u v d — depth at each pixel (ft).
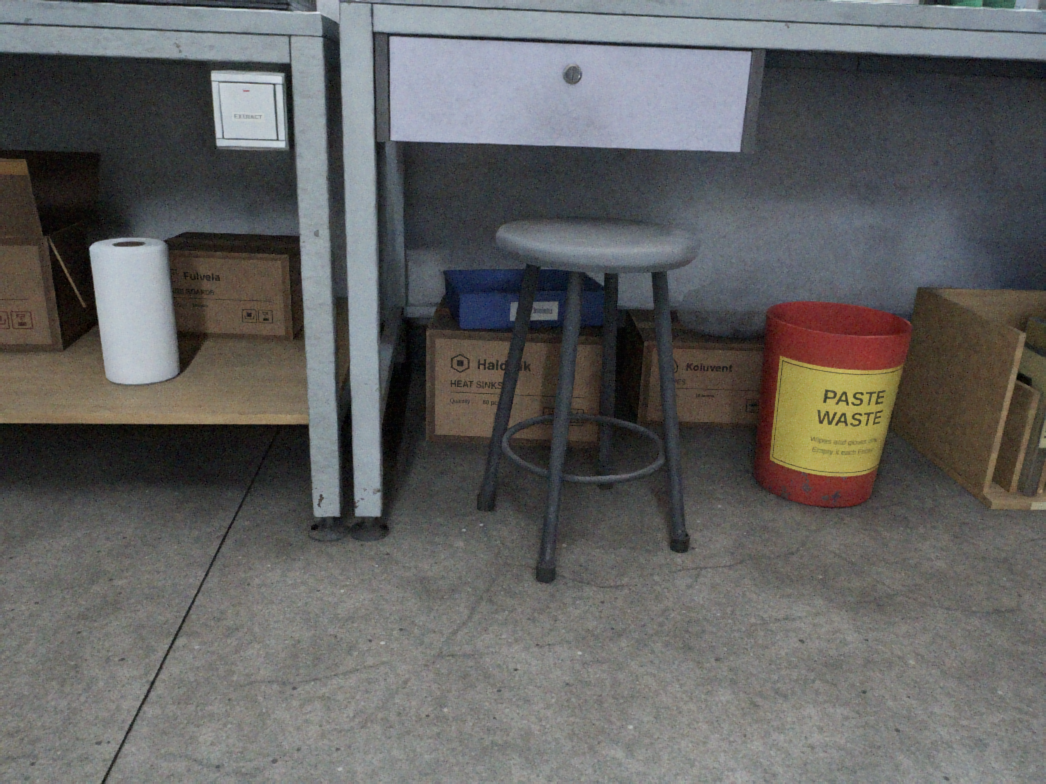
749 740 2.965
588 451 5.278
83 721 2.938
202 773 2.739
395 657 3.325
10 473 4.712
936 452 5.255
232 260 5.004
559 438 3.745
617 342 6.653
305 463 4.969
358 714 3.019
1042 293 5.524
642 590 3.832
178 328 5.145
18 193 4.471
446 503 4.558
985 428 4.768
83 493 4.520
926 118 6.296
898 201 6.488
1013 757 2.933
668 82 3.601
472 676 3.234
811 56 5.920
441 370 5.179
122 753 2.807
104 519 4.266
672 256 3.537
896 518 4.578
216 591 3.706
